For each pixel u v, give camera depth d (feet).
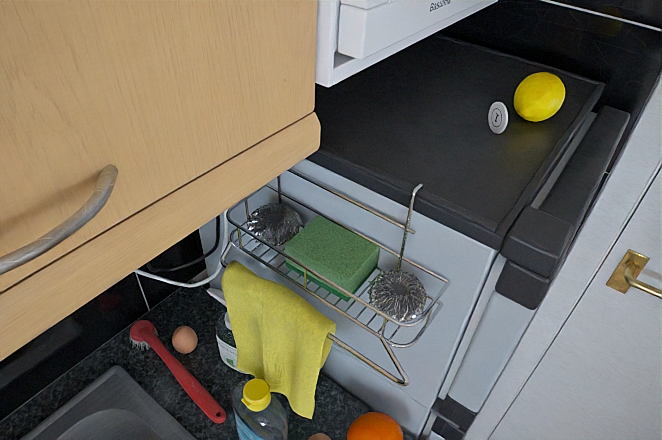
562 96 1.834
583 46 2.362
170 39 0.959
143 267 2.621
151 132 1.025
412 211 1.554
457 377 1.880
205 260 2.830
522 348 3.725
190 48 1.011
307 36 1.321
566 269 3.094
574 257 3.009
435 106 2.003
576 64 2.429
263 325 1.803
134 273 2.582
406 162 1.651
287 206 1.928
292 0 1.205
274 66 1.263
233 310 1.910
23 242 0.882
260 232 1.830
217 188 1.274
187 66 1.026
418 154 1.696
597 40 2.305
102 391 2.402
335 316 2.212
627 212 2.637
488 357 1.697
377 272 1.838
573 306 3.266
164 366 2.545
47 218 0.904
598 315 3.175
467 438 4.910
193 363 2.570
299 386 1.783
